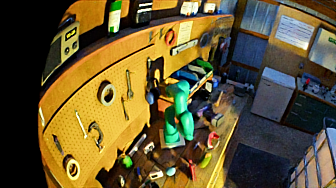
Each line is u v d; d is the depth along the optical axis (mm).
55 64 122
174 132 1144
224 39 2556
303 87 2815
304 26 2596
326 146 1372
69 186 292
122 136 859
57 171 203
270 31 2956
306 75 2920
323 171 1248
